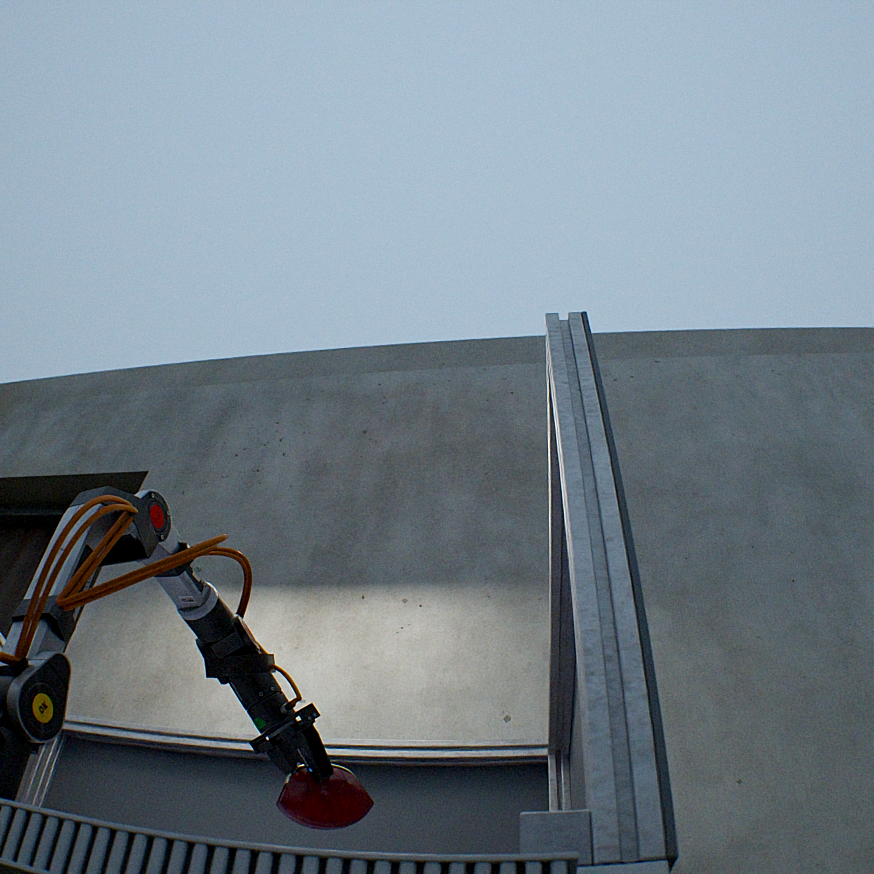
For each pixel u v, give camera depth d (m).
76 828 0.350
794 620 1.687
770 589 1.775
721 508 2.024
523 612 1.820
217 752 1.422
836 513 1.949
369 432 2.464
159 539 0.781
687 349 2.683
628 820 0.375
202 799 1.347
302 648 1.790
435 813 1.306
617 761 0.406
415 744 1.391
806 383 2.451
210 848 0.346
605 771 0.393
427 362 2.769
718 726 1.495
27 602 0.621
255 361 2.914
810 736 1.431
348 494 2.231
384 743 1.397
